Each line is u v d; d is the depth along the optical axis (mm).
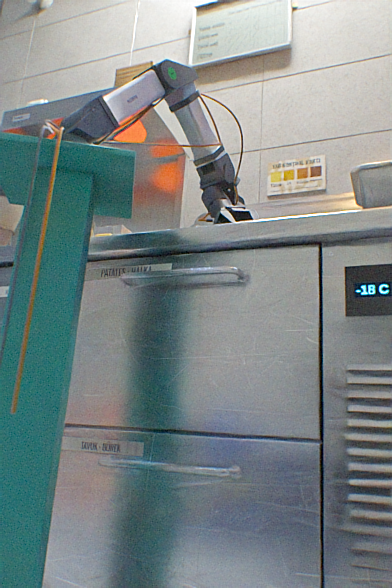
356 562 721
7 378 711
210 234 934
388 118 1640
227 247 941
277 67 1864
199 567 796
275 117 1802
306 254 884
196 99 1142
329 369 816
